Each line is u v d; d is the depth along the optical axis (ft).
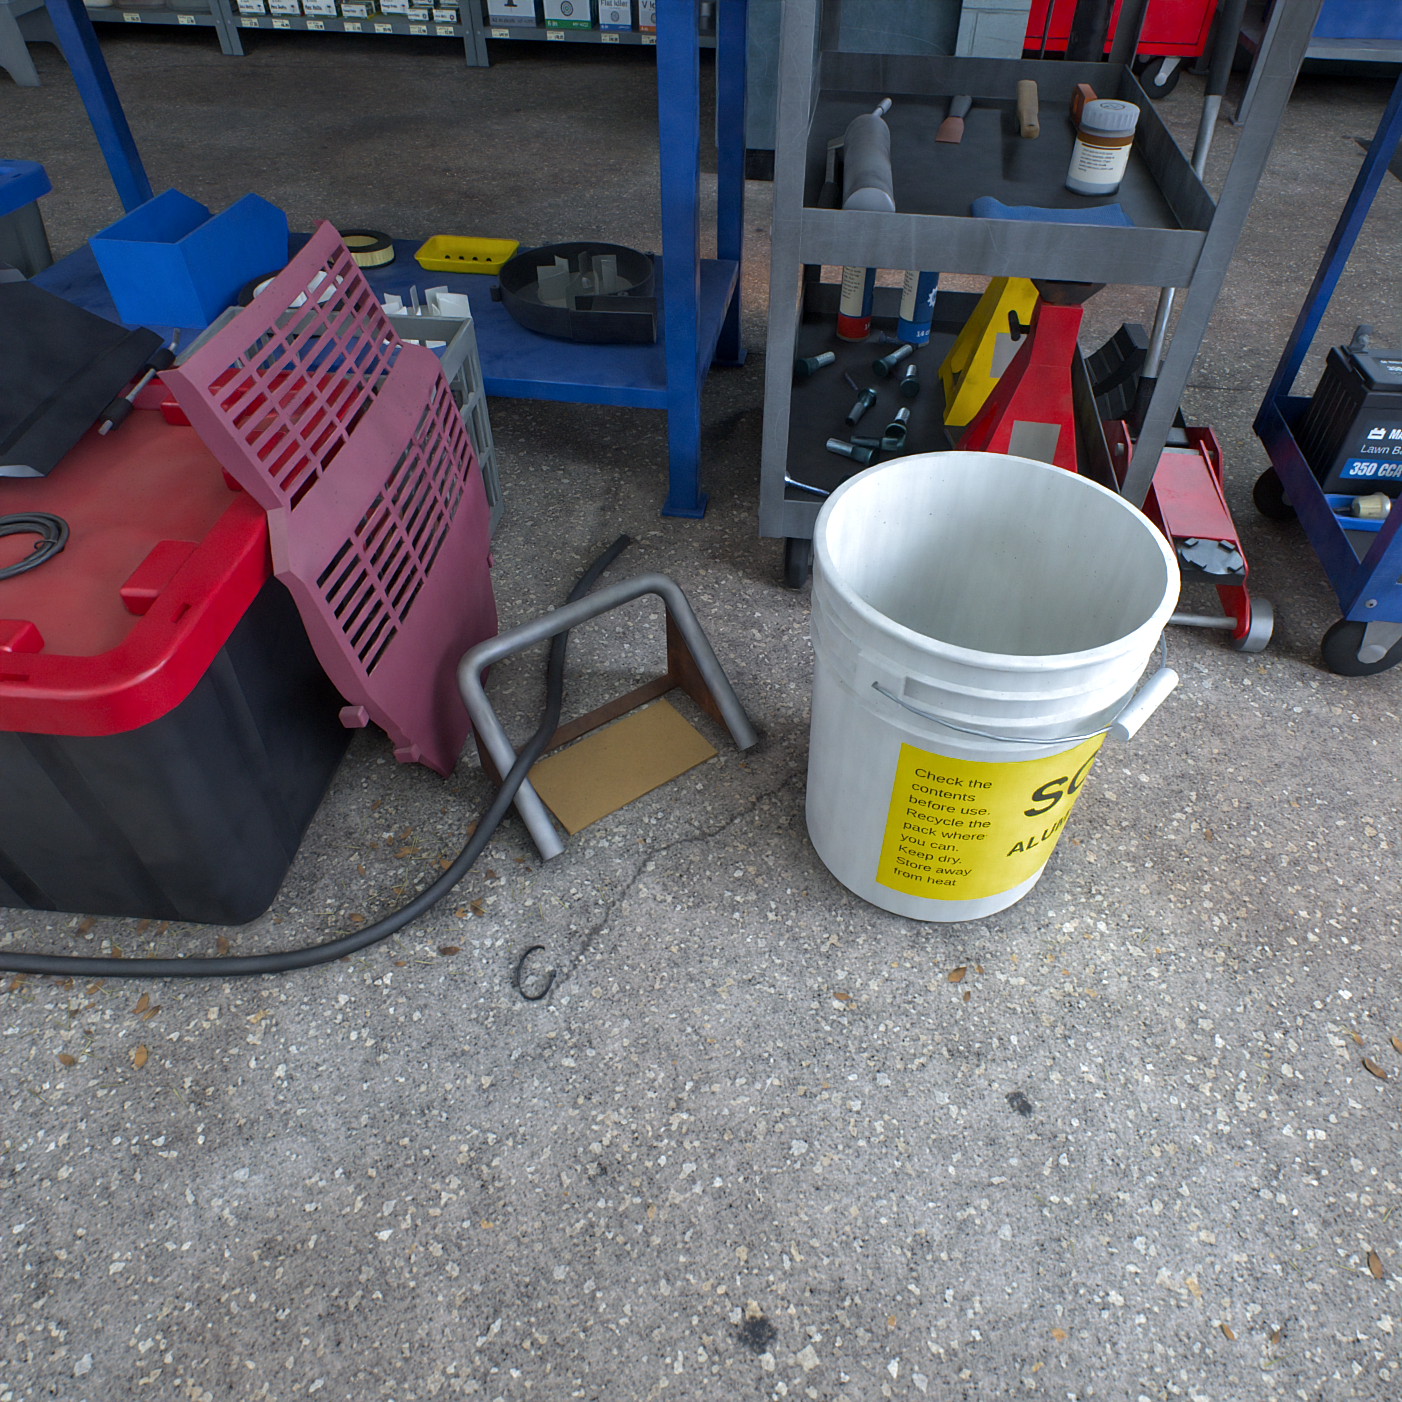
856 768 2.954
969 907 3.214
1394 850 3.509
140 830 2.825
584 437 5.493
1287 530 4.910
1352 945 3.233
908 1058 2.948
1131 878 3.415
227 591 2.574
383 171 8.708
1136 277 3.254
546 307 4.690
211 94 10.449
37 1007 3.047
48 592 2.656
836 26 4.775
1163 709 4.005
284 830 3.373
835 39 4.812
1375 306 6.840
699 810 3.614
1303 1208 2.657
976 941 3.233
